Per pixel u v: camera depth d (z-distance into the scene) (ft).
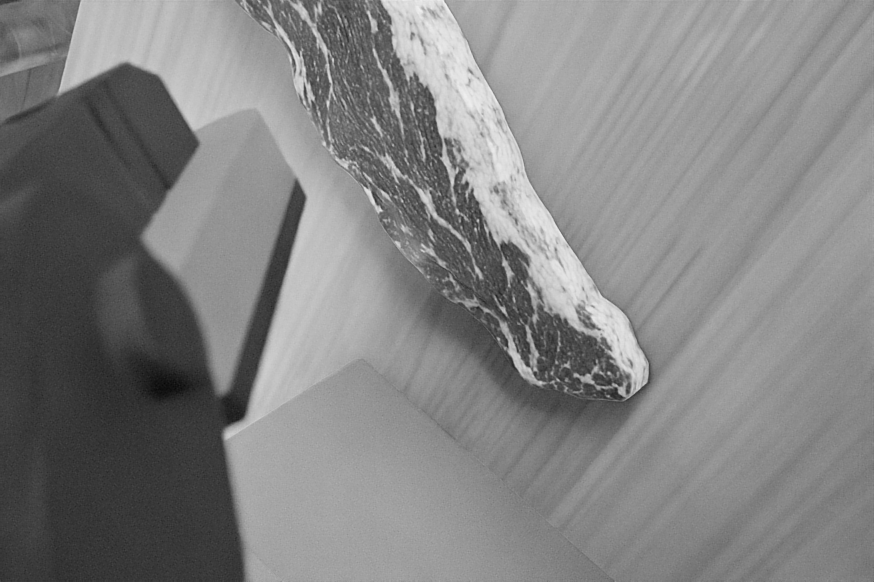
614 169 0.792
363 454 0.926
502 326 0.859
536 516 0.943
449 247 0.851
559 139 0.808
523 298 0.833
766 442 0.802
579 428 0.891
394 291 0.950
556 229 0.828
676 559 0.884
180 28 0.980
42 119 0.209
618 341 0.811
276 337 1.054
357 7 0.825
